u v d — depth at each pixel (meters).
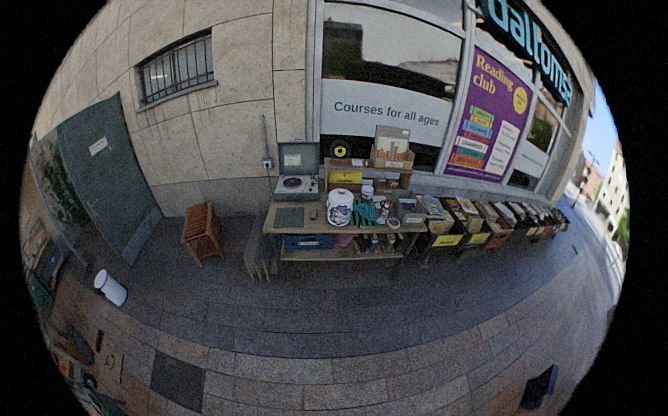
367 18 2.851
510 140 1.762
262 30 0.956
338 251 1.497
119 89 0.853
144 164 1.644
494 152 1.952
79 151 0.559
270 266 1.727
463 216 1.535
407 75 3.945
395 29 3.005
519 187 2.434
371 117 1.787
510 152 1.903
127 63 0.682
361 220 1.253
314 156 1.539
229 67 1.151
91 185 0.835
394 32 3.078
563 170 1.704
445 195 2.214
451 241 1.362
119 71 0.687
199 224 1.602
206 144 1.641
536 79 0.860
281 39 1.042
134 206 1.620
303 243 1.448
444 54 3.281
